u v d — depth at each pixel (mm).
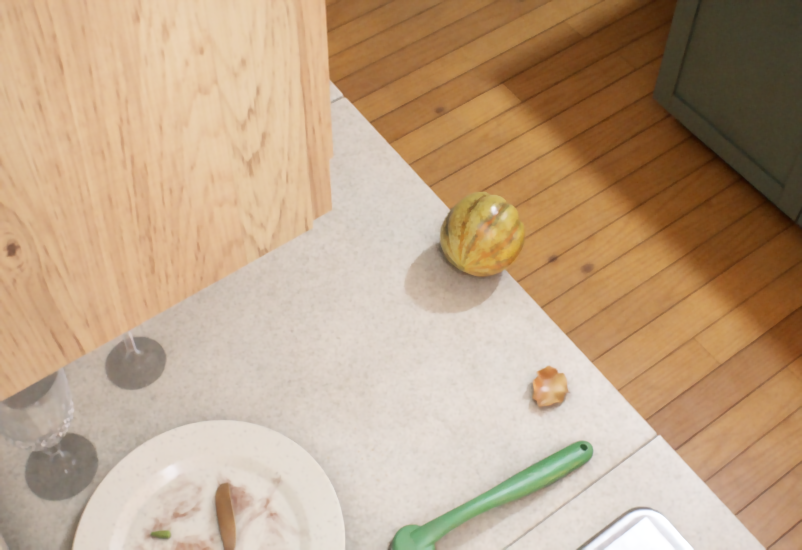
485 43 2875
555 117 2719
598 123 2710
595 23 2929
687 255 2470
